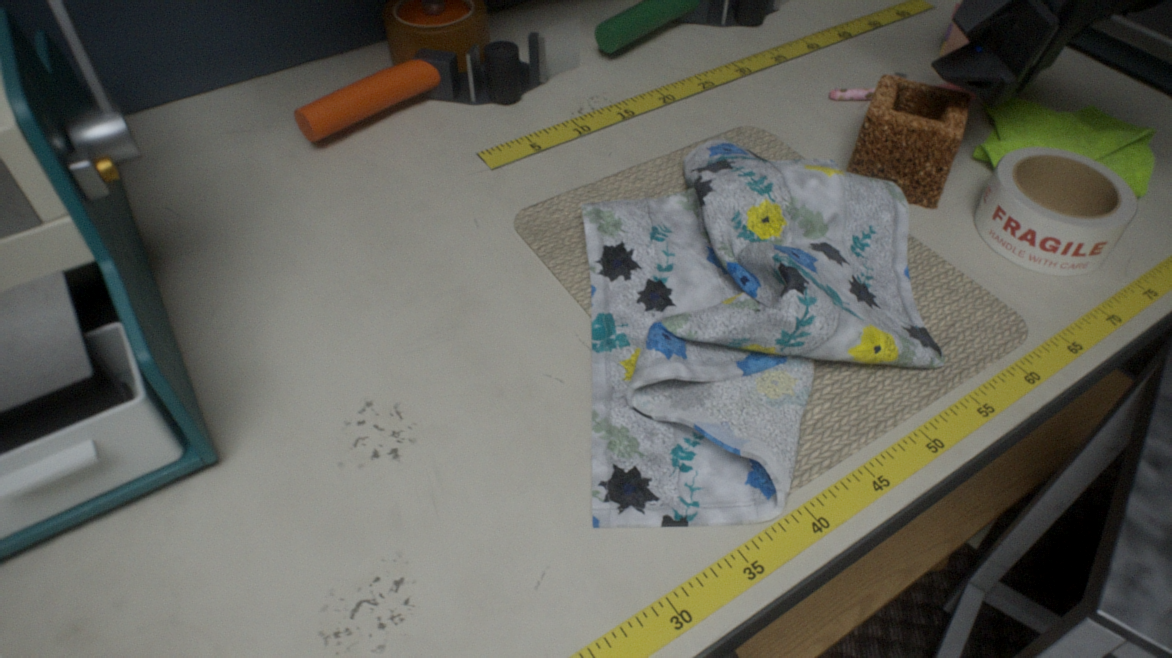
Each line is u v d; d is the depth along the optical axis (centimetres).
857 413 48.2
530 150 67.7
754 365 48.5
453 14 75.3
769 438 43.4
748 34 83.4
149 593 40.1
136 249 51.6
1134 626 58.3
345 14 77.3
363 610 39.7
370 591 40.4
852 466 45.9
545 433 47.4
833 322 46.0
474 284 56.3
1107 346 52.6
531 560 41.7
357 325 53.5
